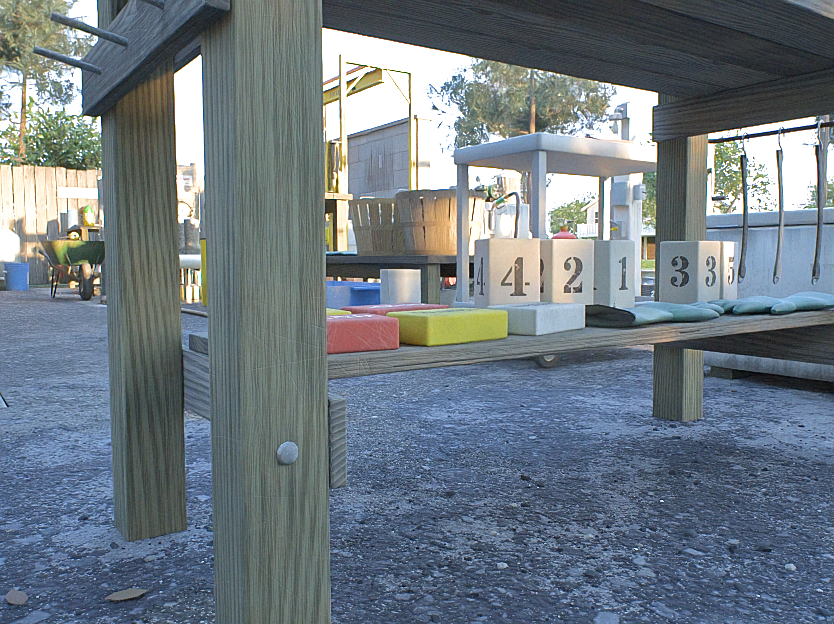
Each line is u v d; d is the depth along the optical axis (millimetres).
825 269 2095
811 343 1488
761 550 997
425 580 914
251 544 648
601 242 1348
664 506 1179
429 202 3349
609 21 1144
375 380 2408
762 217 2239
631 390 2201
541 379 2408
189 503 1207
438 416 1857
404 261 3377
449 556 987
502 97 29472
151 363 1049
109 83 902
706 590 882
